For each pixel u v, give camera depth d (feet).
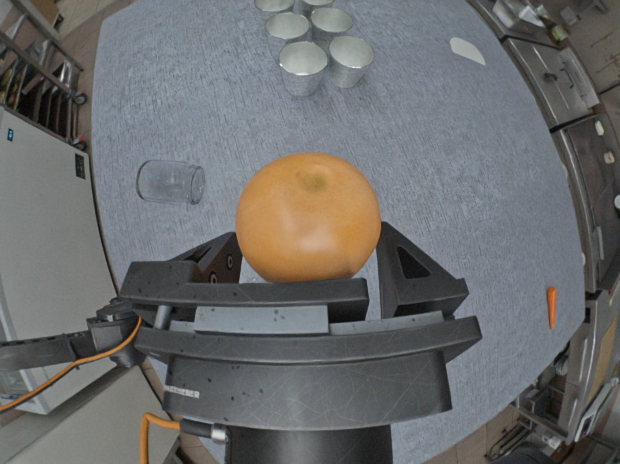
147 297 0.241
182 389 0.184
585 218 1.943
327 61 1.334
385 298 0.376
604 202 2.020
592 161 2.038
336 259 0.319
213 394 0.184
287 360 0.194
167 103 1.539
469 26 1.883
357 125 1.637
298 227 0.312
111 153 1.475
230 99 1.579
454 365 1.571
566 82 2.116
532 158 1.792
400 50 1.736
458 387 1.561
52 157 2.759
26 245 1.912
